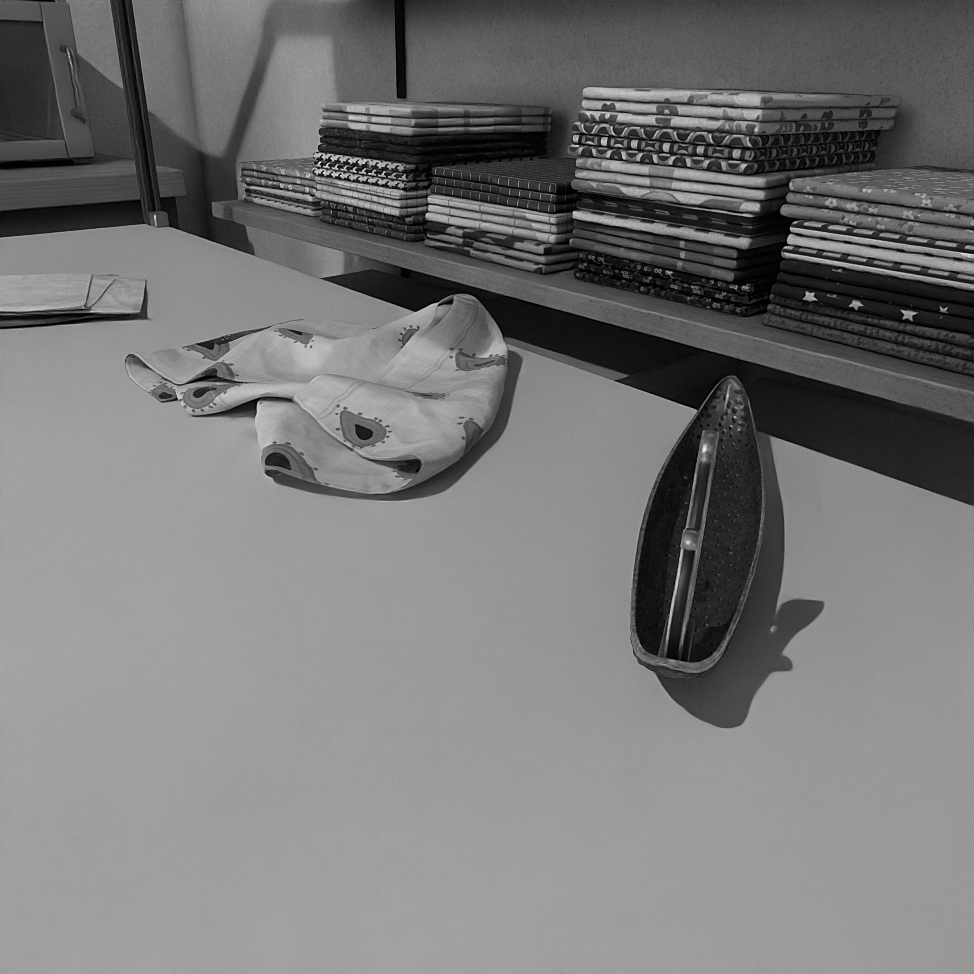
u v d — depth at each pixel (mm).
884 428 859
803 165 729
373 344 574
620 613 335
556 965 202
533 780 255
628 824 240
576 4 1078
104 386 555
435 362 585
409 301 1308
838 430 851
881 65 840
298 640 314
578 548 380
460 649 311
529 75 1167
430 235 987
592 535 391
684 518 404
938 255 591
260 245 1844
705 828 240
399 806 244
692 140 701
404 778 254
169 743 265
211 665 300
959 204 574
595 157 780
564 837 236
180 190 1327
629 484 440
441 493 426
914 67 819
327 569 359
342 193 1086
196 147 1909
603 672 301
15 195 1171
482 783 253
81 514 398
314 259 1702
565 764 261
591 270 840
